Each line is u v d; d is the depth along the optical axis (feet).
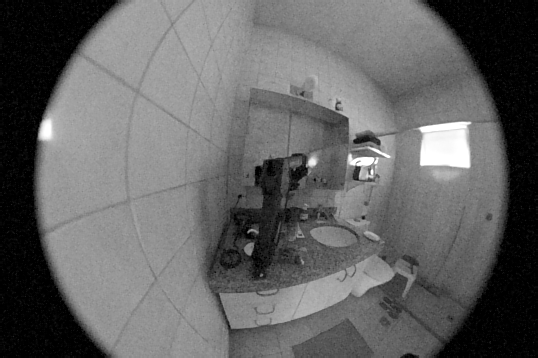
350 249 1.595
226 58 1.019
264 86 1.931
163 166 0.492
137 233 0.299
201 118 0.874
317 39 2.159
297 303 1.540
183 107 0.570
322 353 0.877
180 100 0.516
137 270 0.241
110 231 0.166
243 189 2.587
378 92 3.207
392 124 3.666
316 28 1.729
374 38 1.272
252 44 1.972
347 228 2.472
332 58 2.514
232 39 0.935
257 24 1.788
